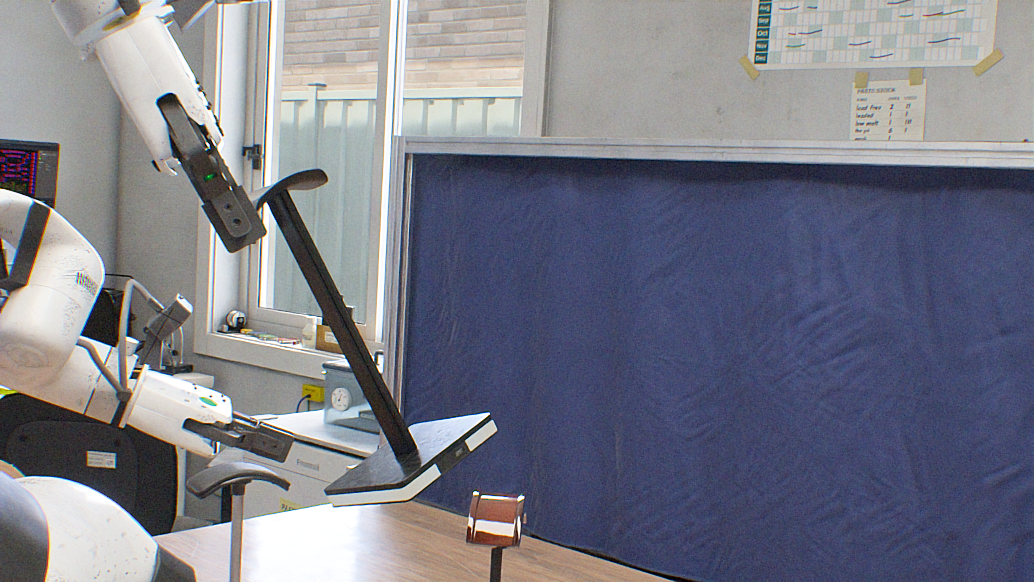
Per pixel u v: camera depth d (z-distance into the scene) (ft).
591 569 5.911
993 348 4.776
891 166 5.092
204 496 3.552
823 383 5.275
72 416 8.643
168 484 8.829
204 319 12.254
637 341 5.952
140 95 2.720
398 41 11.020
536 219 6.413
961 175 4.859
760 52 8.141
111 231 13.332
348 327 3.025
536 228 6.415
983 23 7.174
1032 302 4.697
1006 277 4.744
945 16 7.320
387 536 6.277
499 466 6.615
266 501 9.003
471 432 3.052
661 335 5.888
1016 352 4.729
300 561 5.776
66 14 2.759
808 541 5.334
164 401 4.082
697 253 5.763
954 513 4.919
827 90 7.835
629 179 5.972
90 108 13.003
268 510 8.990
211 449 4.134
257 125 12.214
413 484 2.909
